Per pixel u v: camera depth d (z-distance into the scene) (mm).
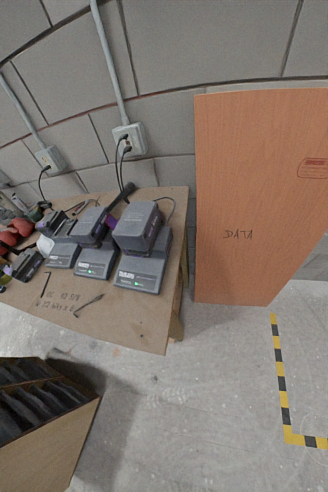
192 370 873
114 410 780
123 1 220
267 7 199
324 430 565
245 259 736
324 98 275
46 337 1129
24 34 264
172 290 350
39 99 390
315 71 254
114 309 341
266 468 530
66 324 331
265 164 423
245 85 310
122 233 294
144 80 338
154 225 341
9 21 244
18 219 552
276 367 790
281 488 479
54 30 263
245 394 740
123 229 301
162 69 313
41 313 357
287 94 292
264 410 675
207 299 1092
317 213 483
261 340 904
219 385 795
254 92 307
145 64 308
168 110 394
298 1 185
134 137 432
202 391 791
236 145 407
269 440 592
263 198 503
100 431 716
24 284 431
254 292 923
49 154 512
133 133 422
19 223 549
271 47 243
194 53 278
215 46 262
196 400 766
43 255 482
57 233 464
